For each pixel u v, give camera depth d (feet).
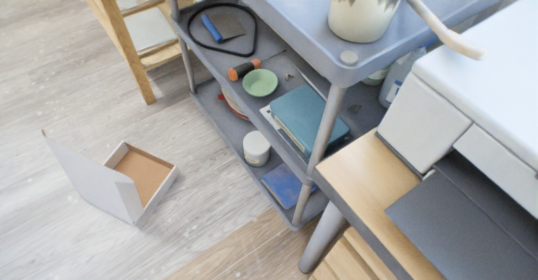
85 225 3.834
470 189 1.344
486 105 1.116
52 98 4.815
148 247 3.717
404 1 1.827
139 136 4.499
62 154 3.149
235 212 3.956
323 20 1.726
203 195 4.063
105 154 4.339
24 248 3.682
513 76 1.191
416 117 1.353
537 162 1.025
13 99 4.790
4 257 3.627
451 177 1.371
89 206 3.957
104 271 3.572
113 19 3.543
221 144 4.459
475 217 1.288
